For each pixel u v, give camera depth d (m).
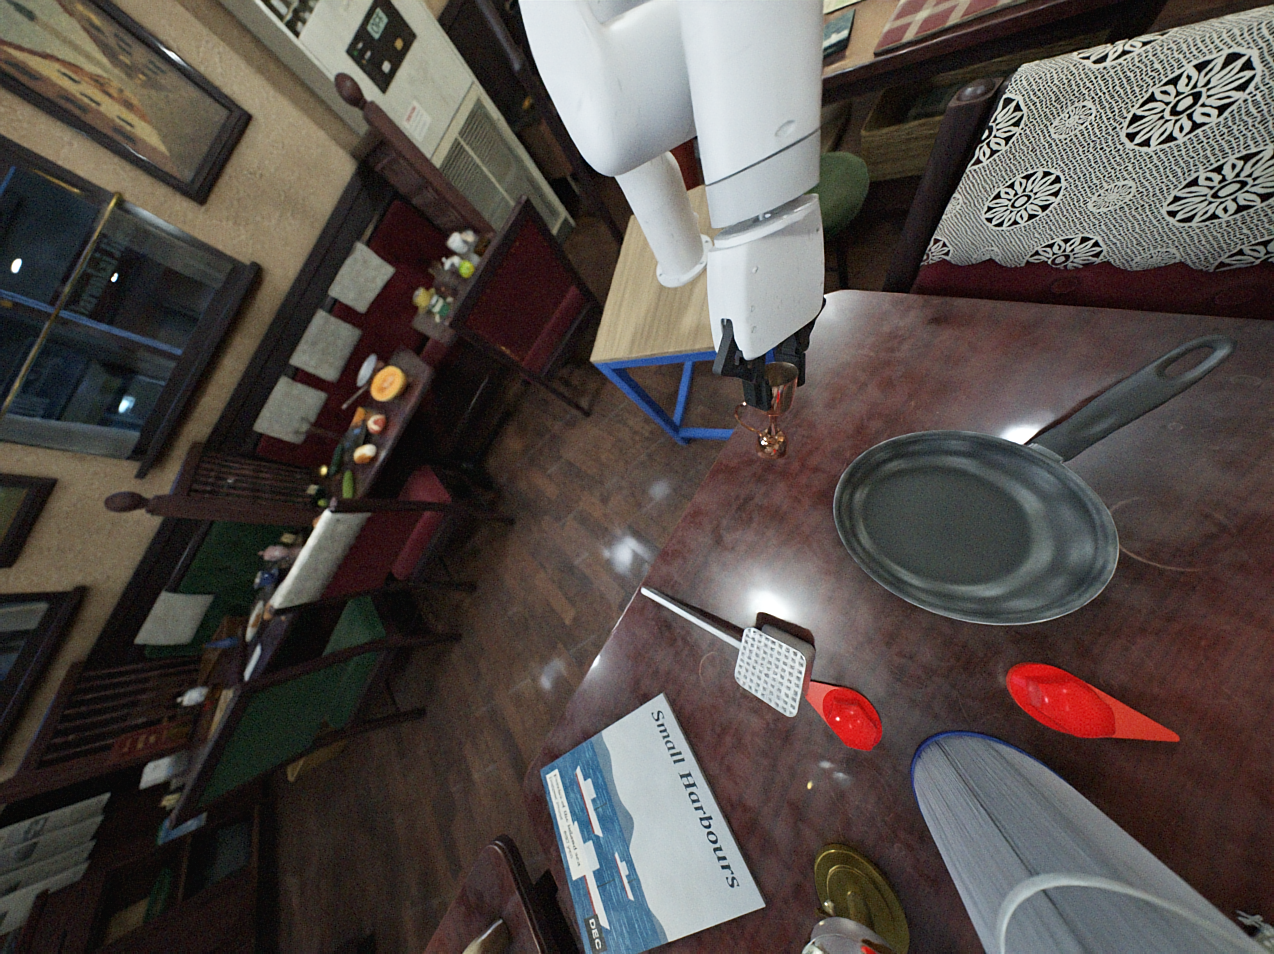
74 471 1.435
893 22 0.656
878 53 0.666
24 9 1.003
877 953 0.219
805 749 0.353
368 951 1.321
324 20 1.215
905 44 0.637
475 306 0.973
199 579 1.809
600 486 1.420
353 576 1.192
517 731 1.275
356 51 1.294
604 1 0.331
